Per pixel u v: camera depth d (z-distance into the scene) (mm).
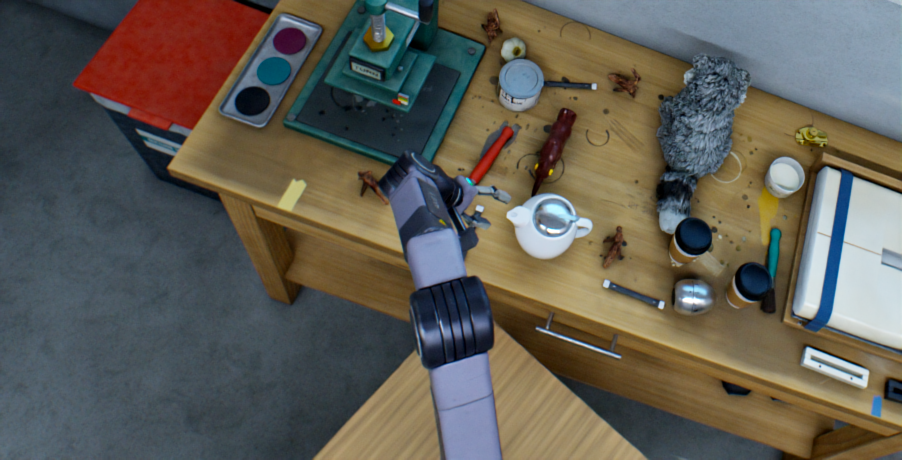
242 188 1439
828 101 1790
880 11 1531
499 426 1458
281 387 2071
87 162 2225
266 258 1874
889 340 1518
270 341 2118
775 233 1630
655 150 1678
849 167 1689
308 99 1523
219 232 2221
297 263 2031
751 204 1669
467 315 914
